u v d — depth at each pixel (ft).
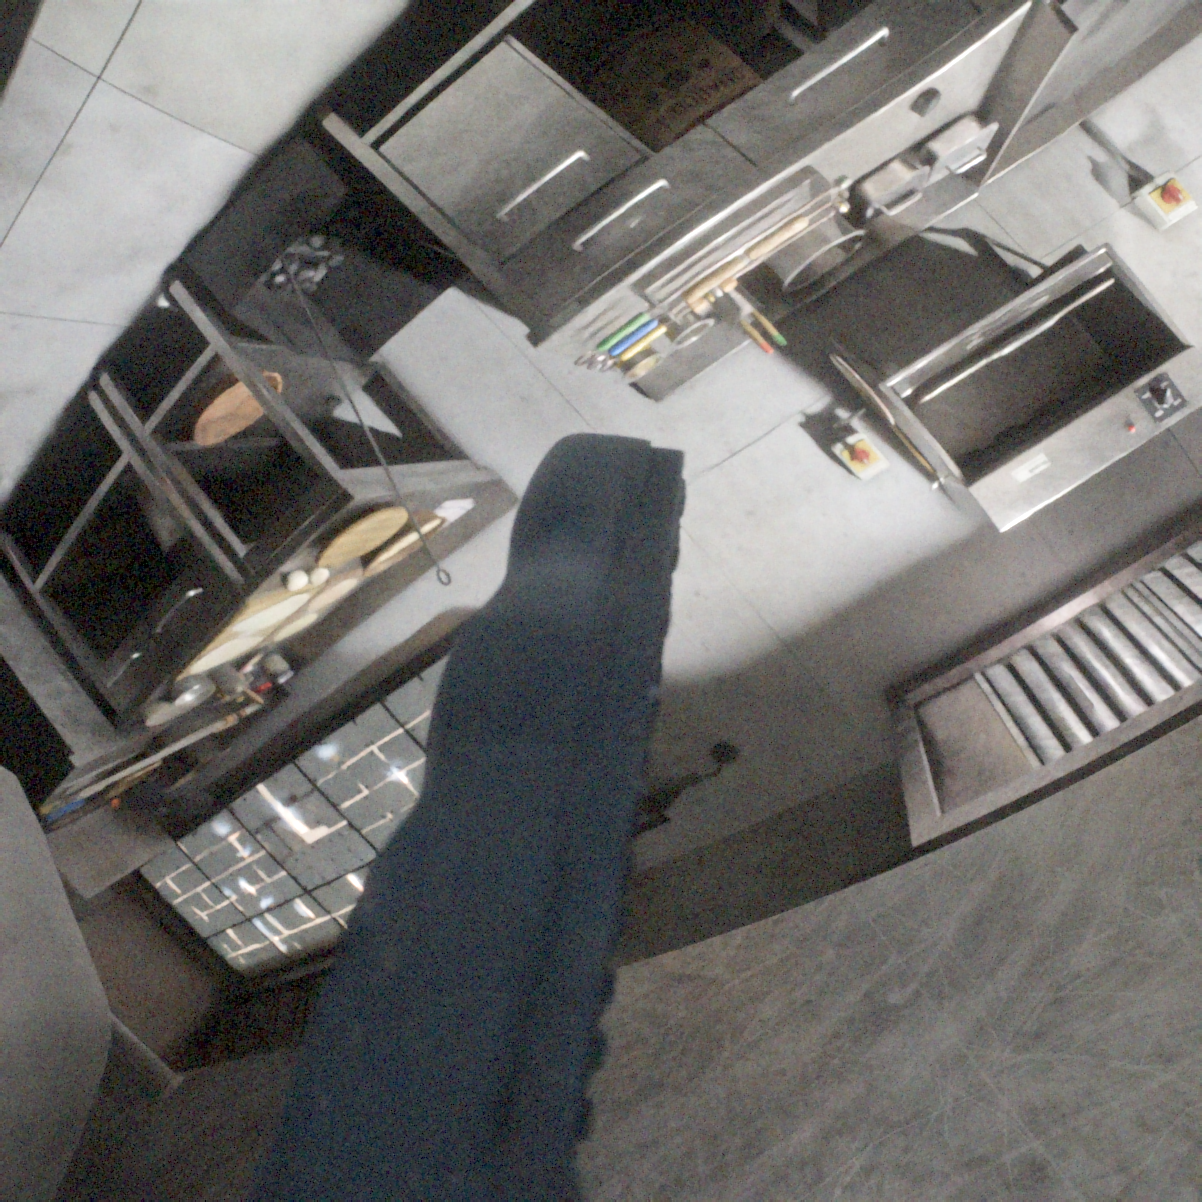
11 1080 0.257
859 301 5.650
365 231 5.383
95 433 6.014
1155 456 5.287
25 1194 0.269
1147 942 0.577
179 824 10.012
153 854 9.434
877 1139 0.555
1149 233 4.763
